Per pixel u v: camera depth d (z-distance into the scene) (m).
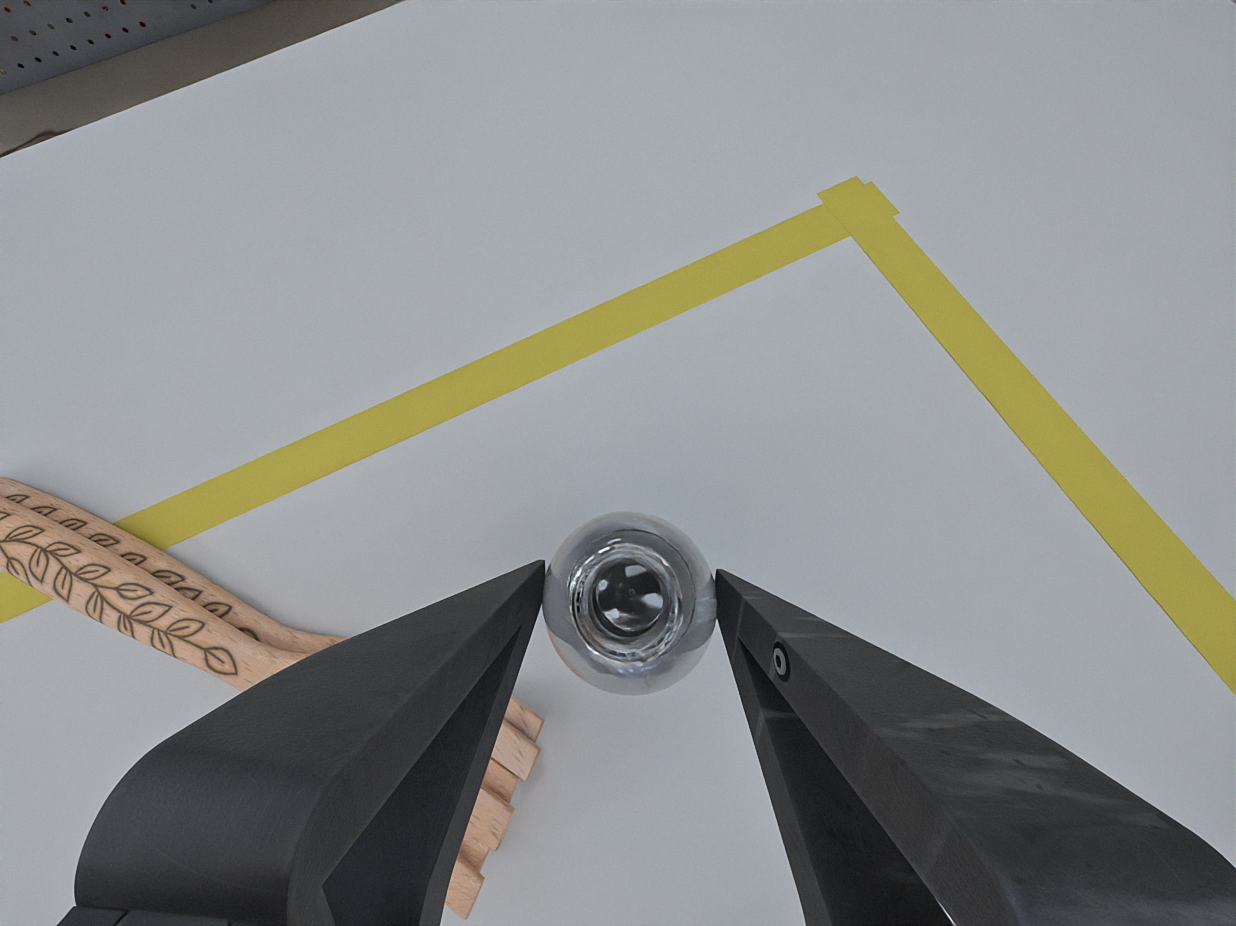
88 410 0.241
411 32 0.313
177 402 0.238
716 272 0.235
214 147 0.294
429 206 0.265
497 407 0.222
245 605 0.196
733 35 0.286
